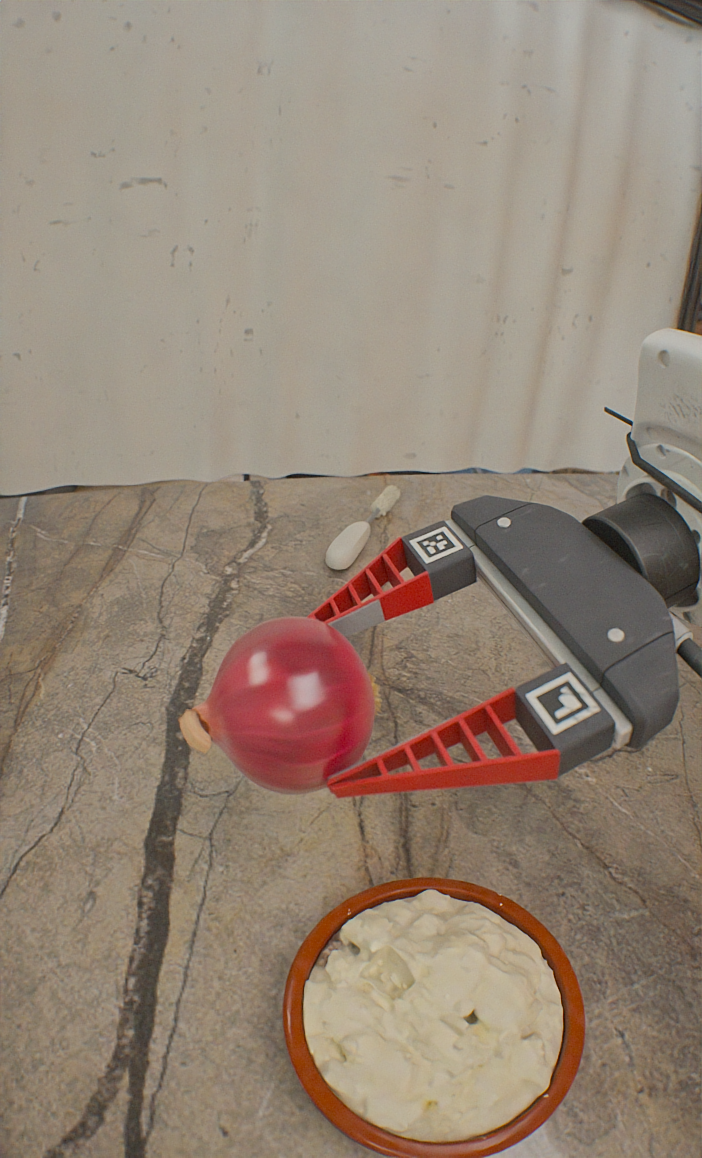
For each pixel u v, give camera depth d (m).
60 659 0.407
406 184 0.560
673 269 0.675
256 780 0.193
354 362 0.659
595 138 0.570
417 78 0.494
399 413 0.719
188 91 0.467
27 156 0.462
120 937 0.239
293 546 0.572
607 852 0.293
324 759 0.185
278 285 0.596
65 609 0.460
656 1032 0.203
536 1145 0.167
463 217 0.599
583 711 0.178
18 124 0.440
